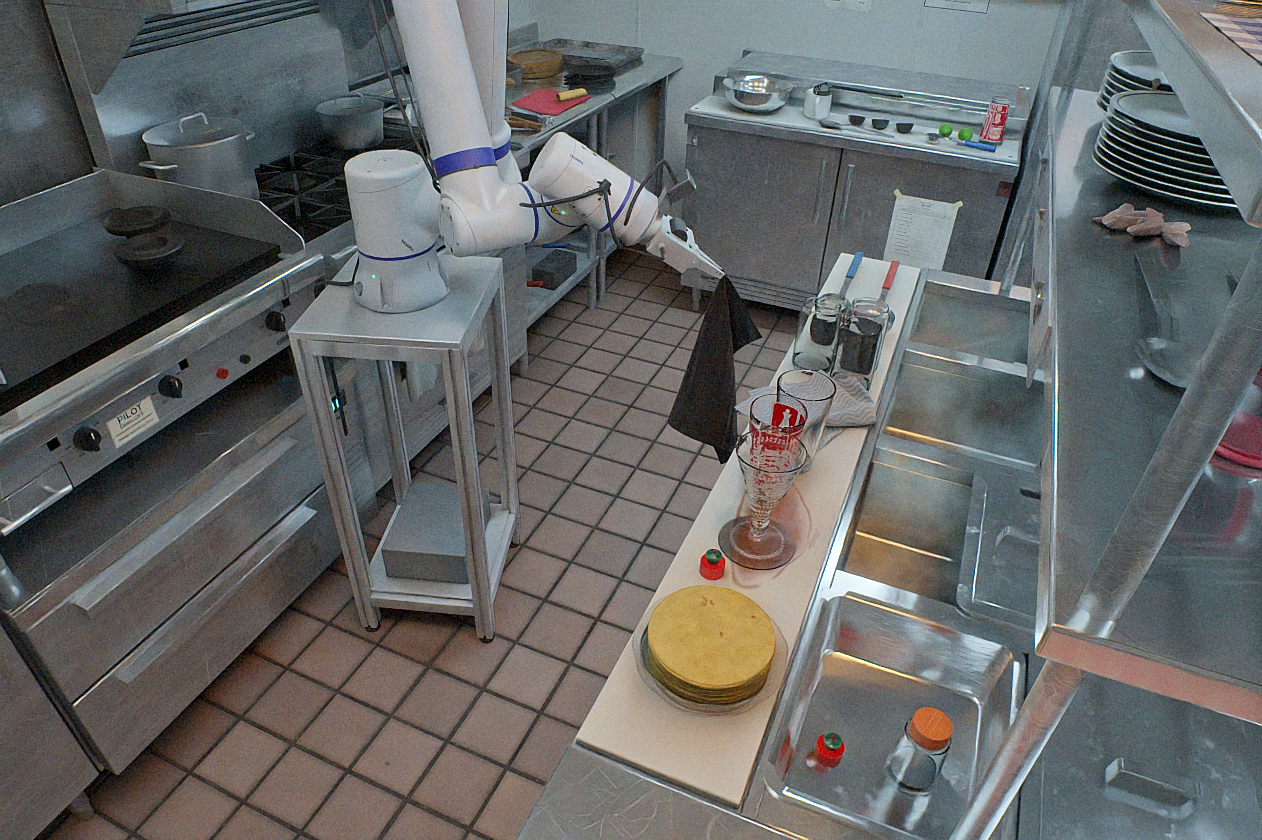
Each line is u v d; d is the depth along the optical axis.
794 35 3.397
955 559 1.401
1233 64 0.464
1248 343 0.367
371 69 2.922
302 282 1.798
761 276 3.294
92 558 1.444
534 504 2.552
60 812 1.539
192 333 1.556
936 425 1.669
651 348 3.341
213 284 1.724
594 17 3.696
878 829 0.816
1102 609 0.477
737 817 0.828
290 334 1.596
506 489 2.267
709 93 3.675
